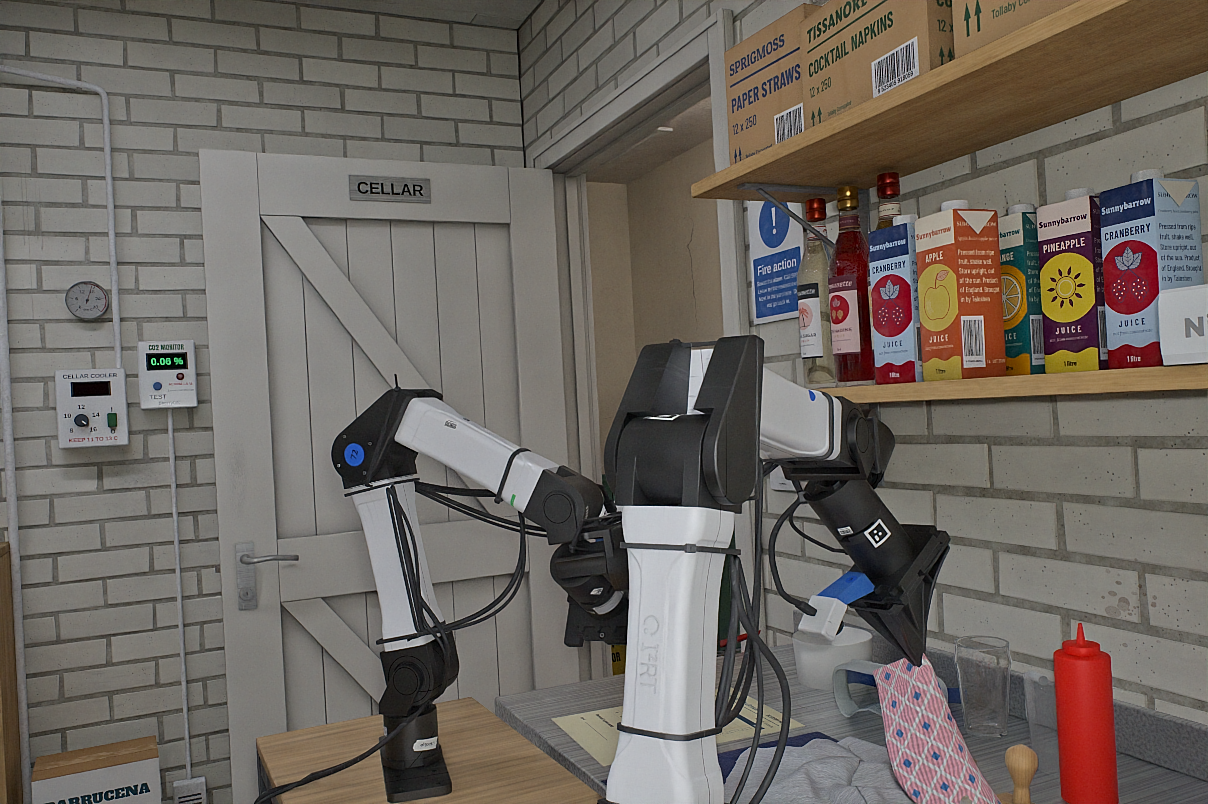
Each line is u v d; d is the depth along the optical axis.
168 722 2.541
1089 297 1.081
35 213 2.449
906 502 1.501
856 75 1.209
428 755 1.107
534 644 2.698
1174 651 1.109
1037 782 1.080
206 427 2.603
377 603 2.544
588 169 2.812
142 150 2.555
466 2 2.780
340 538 2.488
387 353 2.551
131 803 2.263
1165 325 0.827
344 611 2.508
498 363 2.698
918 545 0.911
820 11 1.275
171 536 2.557
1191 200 1.018
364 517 1.114
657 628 0.626
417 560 1.071
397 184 2.568
